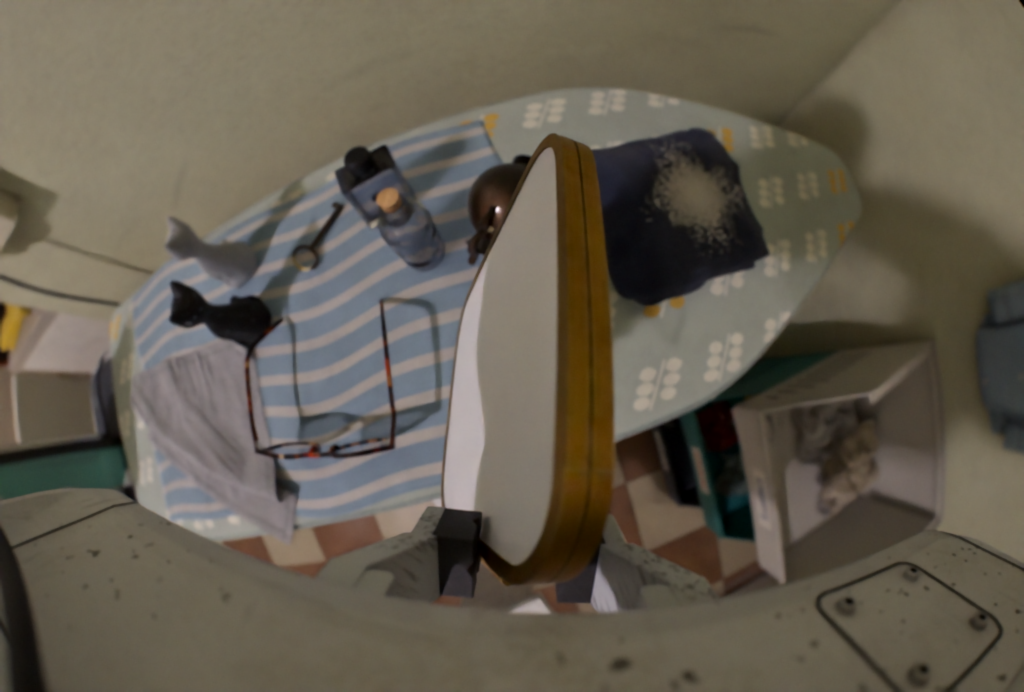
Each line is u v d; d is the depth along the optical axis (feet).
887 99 0.873
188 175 0.916
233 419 0.969
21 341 1.023
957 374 0.967
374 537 3.763
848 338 1.913
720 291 0.948
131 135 0.587
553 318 0.212
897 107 0.837
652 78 1.286
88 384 1.325
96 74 0.319
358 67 0.873
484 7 0.781
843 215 0.949
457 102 1.219
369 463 0.948
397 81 1.003
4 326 0.911
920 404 1.232
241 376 0.977
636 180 0.859
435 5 0.727
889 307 1.453
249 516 0.943
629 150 0.877
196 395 0.973
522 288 0.289
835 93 1.204
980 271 0.695
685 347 0.942
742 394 2.153
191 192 1.004
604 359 0.185
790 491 1.900
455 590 0.232
